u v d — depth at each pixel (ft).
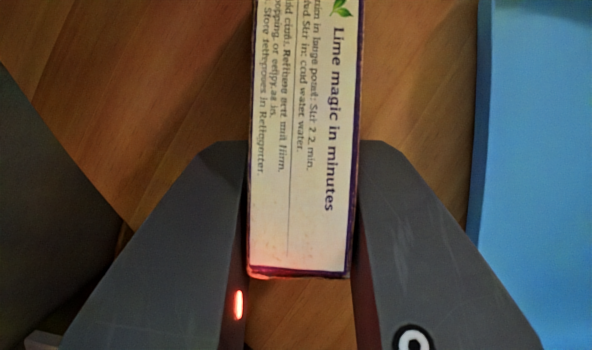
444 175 0.496
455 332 0.192
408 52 0.479
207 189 0.283
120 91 0.500
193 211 0.265
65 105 0.506
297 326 0.532
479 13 0.428
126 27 0.489
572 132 0.473
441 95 0.483
